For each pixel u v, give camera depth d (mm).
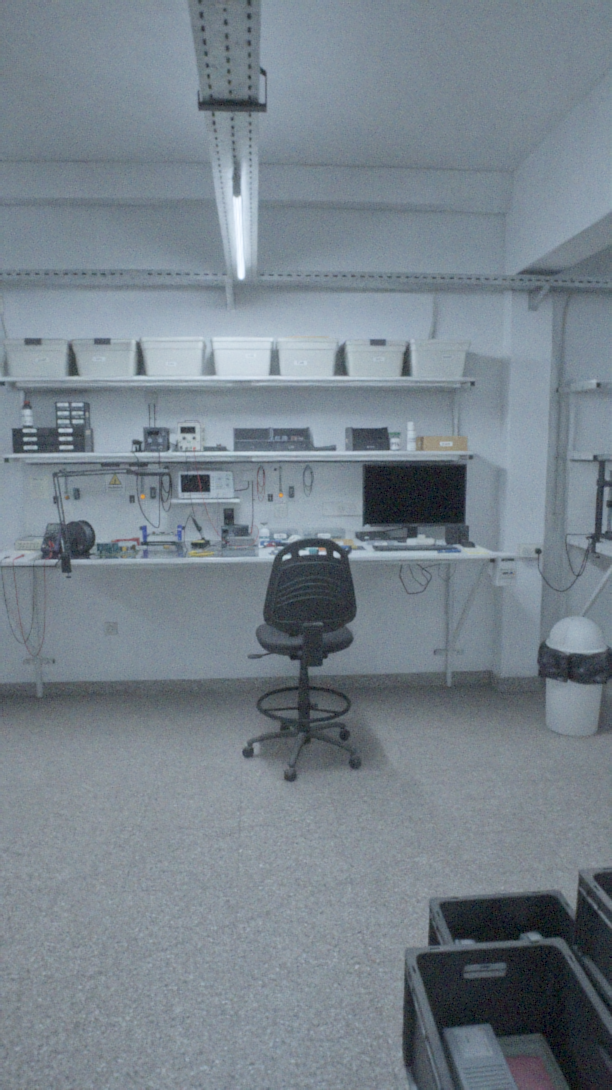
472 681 4457
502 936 2008
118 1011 1841
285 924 2201
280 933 2158
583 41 2620
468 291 4131
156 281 3742
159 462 3765
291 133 3461
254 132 1959
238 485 4126
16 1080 1618
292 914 2250
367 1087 1610
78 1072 1646
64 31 2549
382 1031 1776
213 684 4334
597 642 3576
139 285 3990
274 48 2694
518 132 3434
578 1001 1534
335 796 3033
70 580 4195
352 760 3287
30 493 4044
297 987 1933
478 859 2549
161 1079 1631
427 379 3828
